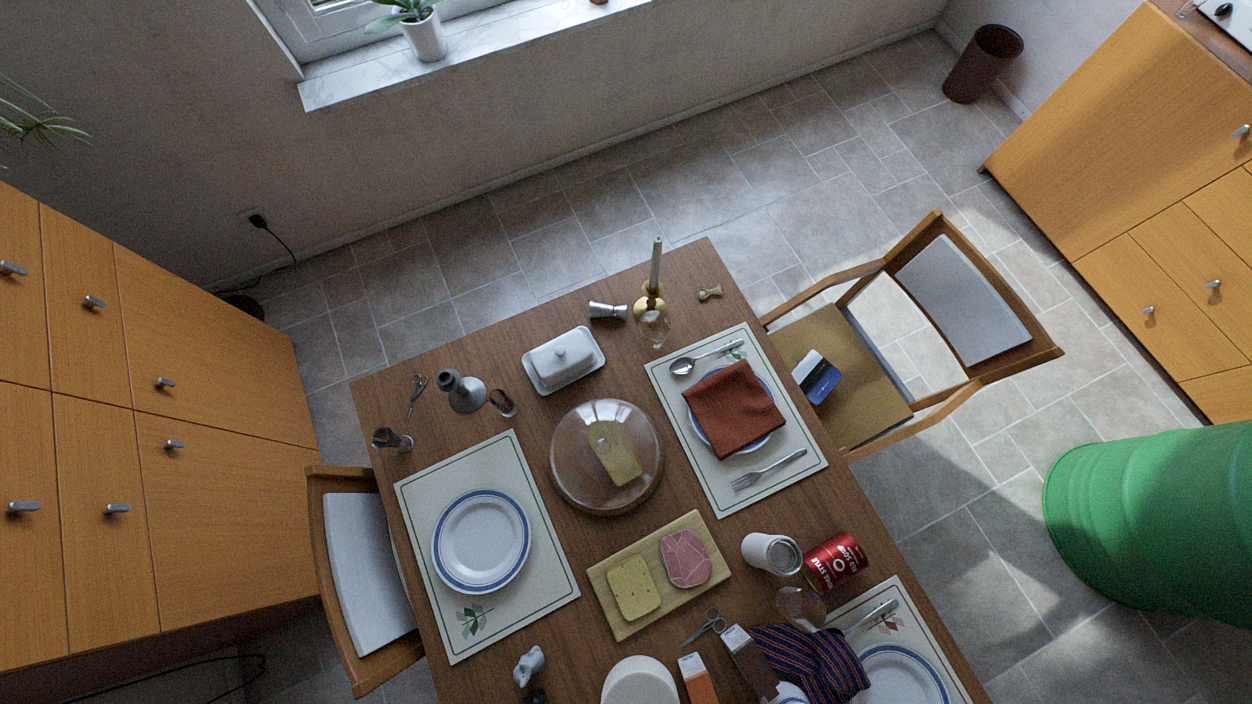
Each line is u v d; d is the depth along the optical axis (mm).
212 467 1244
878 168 2282
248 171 1652
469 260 2098
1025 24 2218
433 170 1992
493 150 2038
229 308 1602
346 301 2028
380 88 1474
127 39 1216
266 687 1558
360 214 2026
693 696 800
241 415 1435
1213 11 1471
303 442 1682
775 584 982
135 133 1405
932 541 1721
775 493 1043
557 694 915
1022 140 2020
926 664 914
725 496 1035
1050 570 1692
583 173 2261
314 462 1694
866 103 2420
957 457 1823
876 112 2401
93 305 1098
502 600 964
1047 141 1936
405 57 1516
